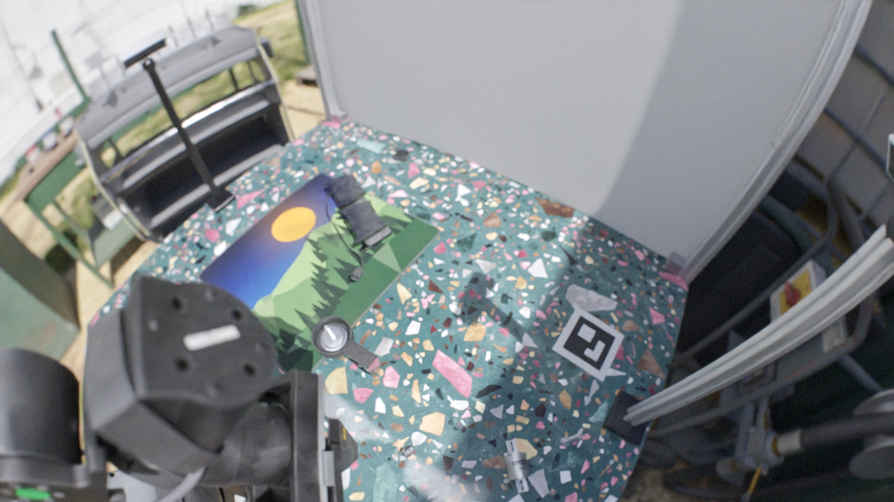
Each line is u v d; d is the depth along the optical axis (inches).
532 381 16.80
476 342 18.13
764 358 6.90
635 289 19.85
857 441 15.84
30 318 36.42
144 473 4.46
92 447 2.82
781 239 23.01
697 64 11.30
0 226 31.71
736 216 14.65
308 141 29.96
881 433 6.90
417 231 22.57
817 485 14.53
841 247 22.33
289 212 24.05
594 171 20.53
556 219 23.30
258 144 48.76
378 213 23.63
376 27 21.20
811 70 6.74
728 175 14.16
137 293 3.70
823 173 18.64
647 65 13.21
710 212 16.54
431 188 25.20
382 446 15.07
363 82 26.74
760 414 21.00
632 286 19.98
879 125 9.94
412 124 27.58
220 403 3.77
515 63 18.04
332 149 28.84
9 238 34.49
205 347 4.16
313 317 18.98
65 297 51.48
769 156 10.90
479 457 14.73
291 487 6.54
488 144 24.52
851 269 3.83
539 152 22.26
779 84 8.69
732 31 8.74
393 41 21.57
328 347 17.48
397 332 18.53
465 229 22.74
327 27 23.44
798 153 19.95
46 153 34.93
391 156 27.77
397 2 18.52
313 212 23.93
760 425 20.27
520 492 13.15
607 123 17.41
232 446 5.78
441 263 21.14
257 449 6.30
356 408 16.14
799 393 31.58
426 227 22.76
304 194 25.16
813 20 5.05
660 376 16.49
